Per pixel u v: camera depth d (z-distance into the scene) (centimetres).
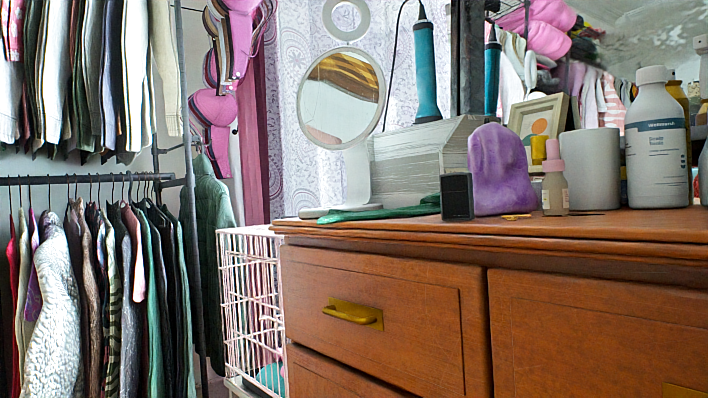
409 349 57.2
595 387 39.0
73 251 128.0
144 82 127.2
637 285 36.4
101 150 123.9
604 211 55.3
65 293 113.0
